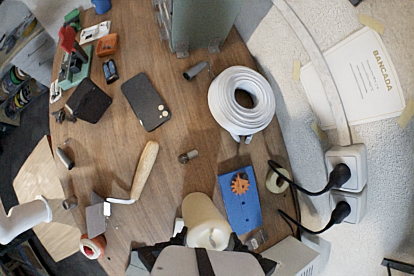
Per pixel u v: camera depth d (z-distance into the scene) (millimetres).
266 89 336
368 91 134
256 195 343
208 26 283
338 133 213
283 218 372
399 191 88
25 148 768
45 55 450
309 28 195
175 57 350
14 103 518
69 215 333
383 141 126
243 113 315
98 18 301
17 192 238
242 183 316
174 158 328
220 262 100
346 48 143
